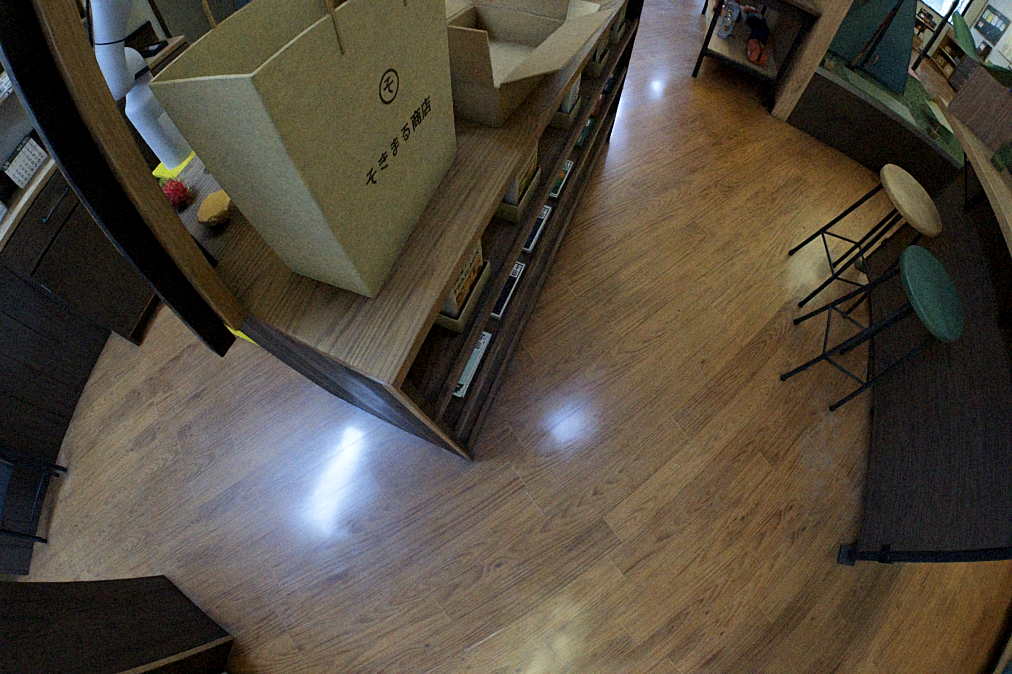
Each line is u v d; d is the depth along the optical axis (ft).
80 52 0.327
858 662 2.531
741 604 3.047
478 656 2.860
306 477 3.495
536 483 3.601
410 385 1.279
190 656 1.958
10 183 1.820
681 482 3.617
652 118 5.942
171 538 3.006
